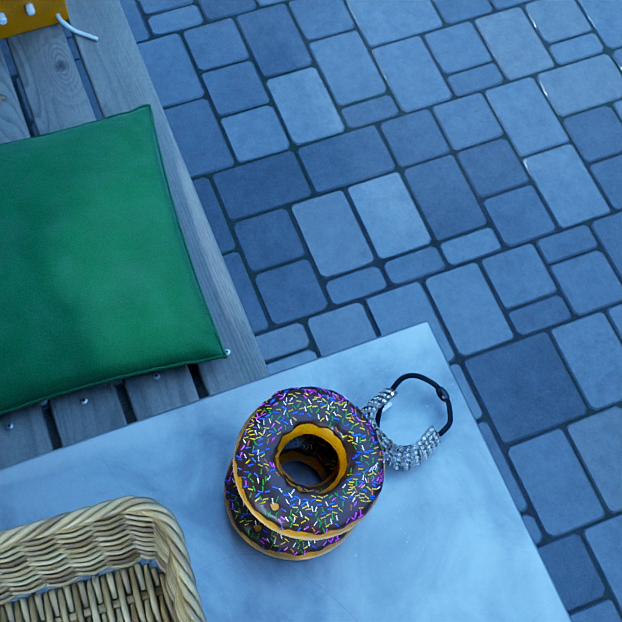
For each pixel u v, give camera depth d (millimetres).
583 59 2007
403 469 818
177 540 679
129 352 1184
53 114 1365
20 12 1382
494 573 787
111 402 1202
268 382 844
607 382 1725
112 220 1242
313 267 1797
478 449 827
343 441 732
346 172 1877
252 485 707
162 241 1241
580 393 1718
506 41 2016
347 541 793
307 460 798
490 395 1707
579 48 2015
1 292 1189
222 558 784
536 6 2054
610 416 1700
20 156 1280
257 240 1812
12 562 706
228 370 1224
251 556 785
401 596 777
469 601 777
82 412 1195
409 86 1961
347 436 732
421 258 1809
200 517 796
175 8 2022
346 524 707
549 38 2023
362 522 799
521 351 1742
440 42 2010
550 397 1710
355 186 1866
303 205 1845
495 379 1719
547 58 2003
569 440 1683
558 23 2039
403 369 853
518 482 1650
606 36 2030
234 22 2013
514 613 775
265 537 760
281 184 1862
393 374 851
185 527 792
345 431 732
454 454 825
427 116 1935
